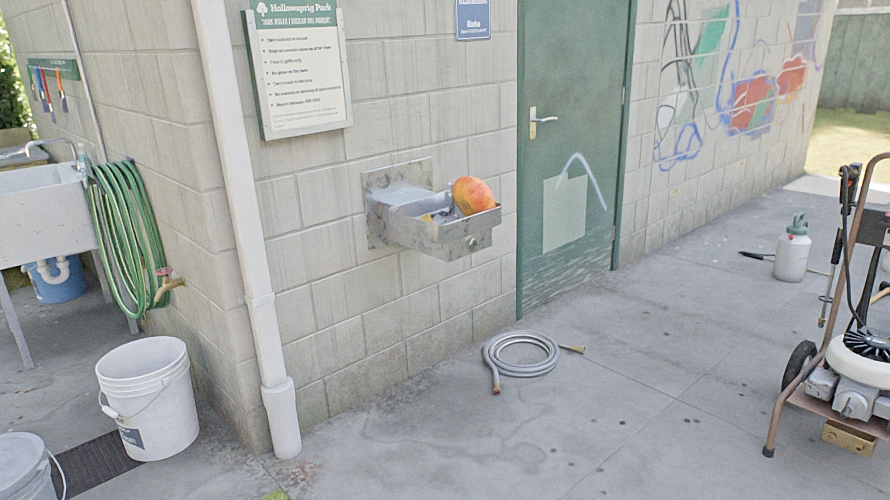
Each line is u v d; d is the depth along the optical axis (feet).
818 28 15.875
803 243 10.475
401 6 6.759
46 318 10.750
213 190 5.829
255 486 6.499
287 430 6.767
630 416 7.352
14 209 8.390
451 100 7.637
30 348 9.707
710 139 13.095
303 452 6.992
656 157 11.651
